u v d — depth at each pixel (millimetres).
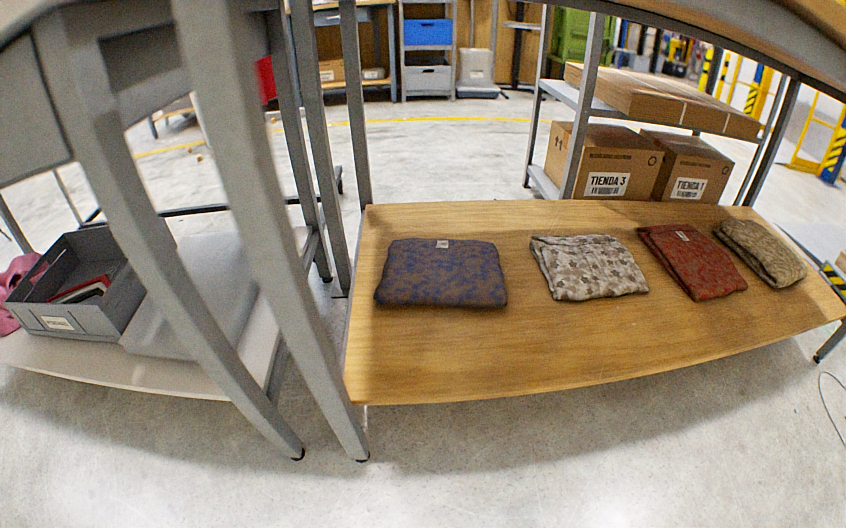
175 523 541
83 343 630
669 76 6177
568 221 994
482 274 776
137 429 703
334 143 2127
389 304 734
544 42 1209
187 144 2411
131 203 263
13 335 613
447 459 712
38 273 752
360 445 625
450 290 740
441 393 590
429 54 3099
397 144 2073
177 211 1305
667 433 705
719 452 635
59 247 765
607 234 922
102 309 563
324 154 812
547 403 809
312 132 771
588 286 753
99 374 570
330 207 913
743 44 684
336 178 1441
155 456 657
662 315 704
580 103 980
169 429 721
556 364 626
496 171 1775
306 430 760
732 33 525
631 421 746
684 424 715
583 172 1205
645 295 755
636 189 1275
